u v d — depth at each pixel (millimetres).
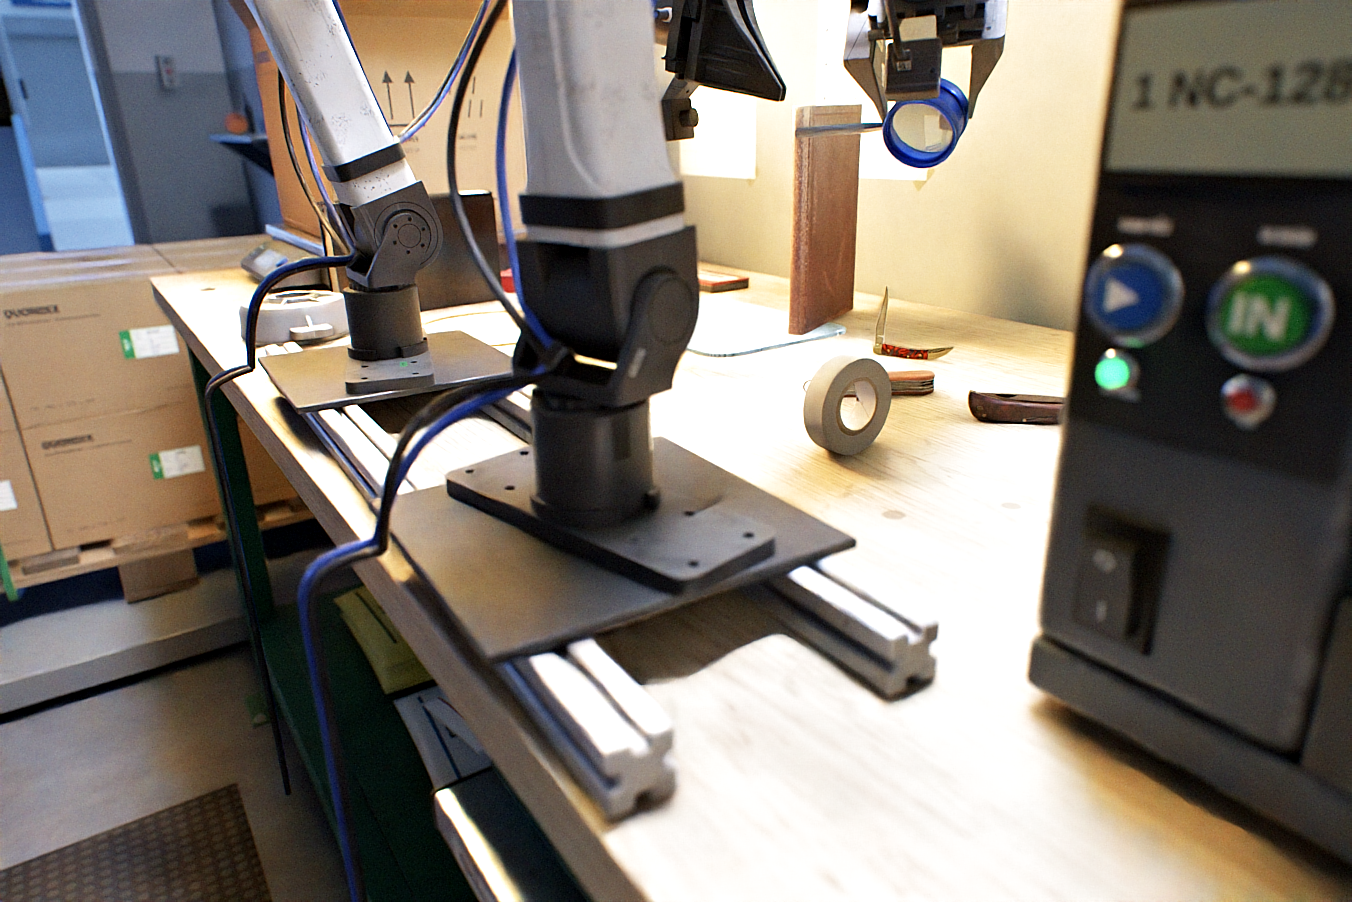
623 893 320
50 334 1891
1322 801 297
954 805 337
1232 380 289
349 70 730
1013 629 448
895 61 615
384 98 1309
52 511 1980
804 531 473
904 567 511
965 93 1091
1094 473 338
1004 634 444
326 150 748
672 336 450
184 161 4939
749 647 439
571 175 420
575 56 397
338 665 1615
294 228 1562
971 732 375
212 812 1559
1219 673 315
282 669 1611
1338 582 282
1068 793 341
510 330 1115
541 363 455
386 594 543
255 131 4296
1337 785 292
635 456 463
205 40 4846
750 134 1432
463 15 1334
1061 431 348
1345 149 251
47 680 1832
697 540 444
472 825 497
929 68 624
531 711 388
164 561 2077
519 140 1432
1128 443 325
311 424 765
